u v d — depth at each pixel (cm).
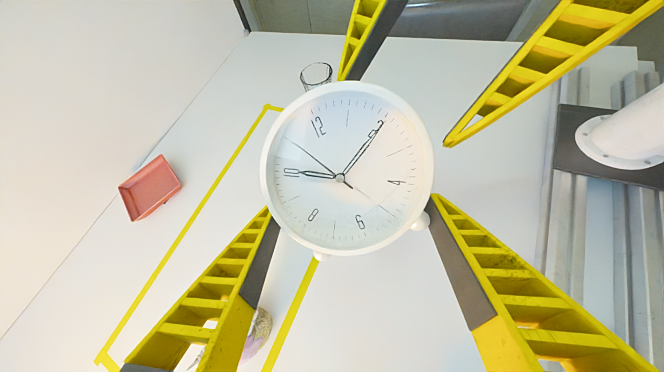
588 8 6.8
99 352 45.1
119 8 51.3
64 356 46.5
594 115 39.0
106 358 44.3
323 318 38.8
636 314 28.6
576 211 33.9
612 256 33.8
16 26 39.7
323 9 147.2
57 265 57.0
